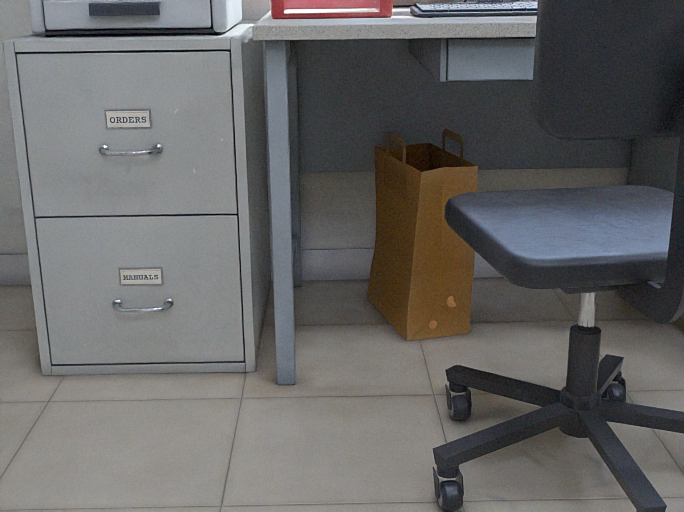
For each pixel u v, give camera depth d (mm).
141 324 1995
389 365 2060
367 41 2394
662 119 1208
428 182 2096
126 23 1870
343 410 1854
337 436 1753
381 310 2365
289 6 2213
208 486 1589
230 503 1539
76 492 1576
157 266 1956
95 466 1657
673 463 1645
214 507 1528
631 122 1204
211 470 1640
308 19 1877
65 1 1856
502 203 1589
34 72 1830
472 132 2471
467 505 1525
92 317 1989
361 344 2175
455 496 1486
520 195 1642
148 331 2001
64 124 1862
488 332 2237
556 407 1591
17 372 2046
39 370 2055
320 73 2417
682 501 1529
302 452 1697
